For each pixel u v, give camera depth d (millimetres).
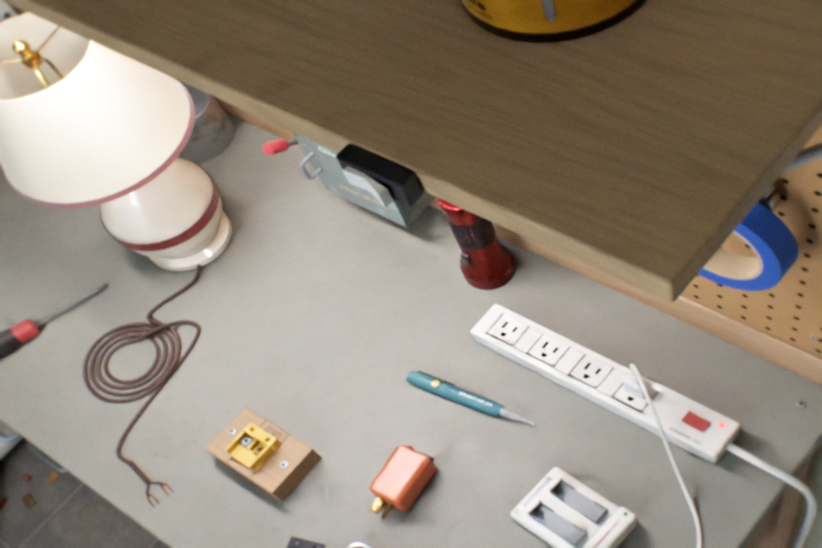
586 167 436
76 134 1039
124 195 1099
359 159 464
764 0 464
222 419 1206
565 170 437
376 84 486
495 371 1166
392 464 1087
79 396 1265
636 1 470
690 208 414
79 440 1232
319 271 1290
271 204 1364
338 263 1291
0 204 1468
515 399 1143
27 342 1326
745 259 864
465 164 450
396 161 459
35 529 2186
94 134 1046
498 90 469
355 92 486
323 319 1251
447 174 449
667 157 430
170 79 1142
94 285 1354
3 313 1360
